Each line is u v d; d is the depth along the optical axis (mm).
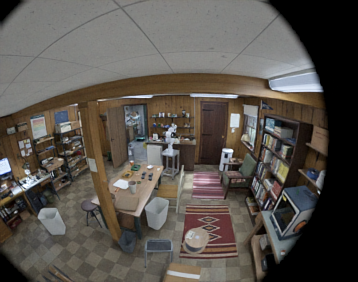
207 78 745
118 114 4412
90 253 1448
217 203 2401
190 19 196
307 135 764
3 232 1071
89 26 203
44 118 2985
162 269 1216
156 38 304
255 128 2645
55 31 179
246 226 1584
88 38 257
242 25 167
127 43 329
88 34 237
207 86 761
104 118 5004
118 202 1760
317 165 590
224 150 3501
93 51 350
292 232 532
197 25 216
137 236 1787
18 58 215
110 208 1515
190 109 3915
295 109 1048
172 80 827
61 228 1696
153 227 1999
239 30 191
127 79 926
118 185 2235
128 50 388
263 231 1238
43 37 182
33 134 2668
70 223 2025
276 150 1385
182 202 2646
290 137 1148
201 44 323
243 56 347
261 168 1770
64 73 517
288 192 759
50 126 3206
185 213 2309
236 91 698
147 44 347
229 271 919
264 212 1088
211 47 334
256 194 1794
